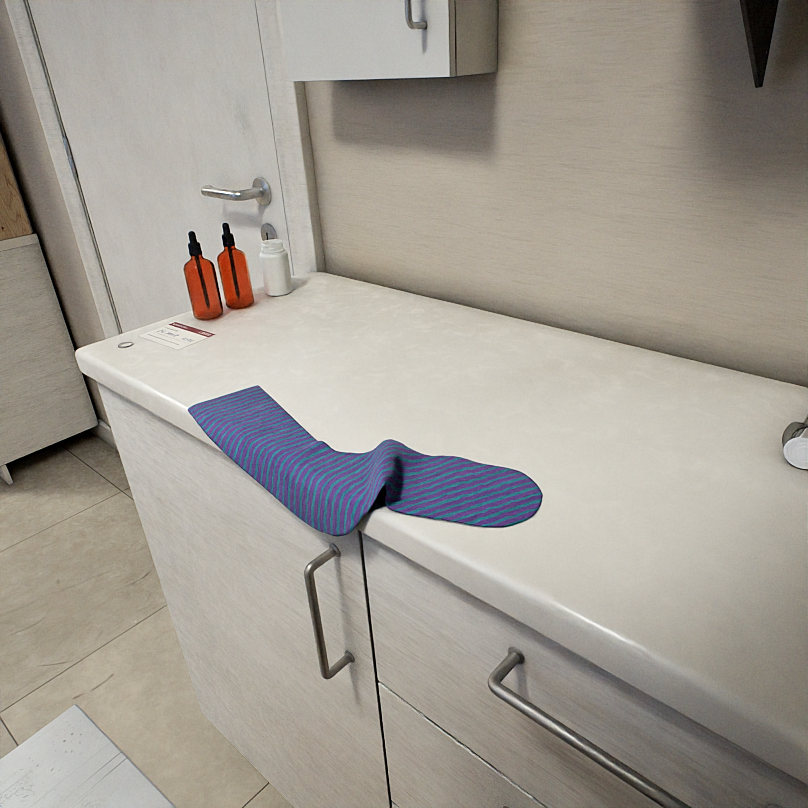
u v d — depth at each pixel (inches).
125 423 37.42
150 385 32.07
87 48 57.83
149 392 31.78
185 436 32.30
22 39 64.29
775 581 18.45
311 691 34.48
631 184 30.53
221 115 48.83
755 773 16.39
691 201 29.04
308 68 36.03
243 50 44.43
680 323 31.59
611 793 20.65
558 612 18.14
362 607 26.93
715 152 27.62
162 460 35.77
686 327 31.47
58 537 78.65
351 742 33.55
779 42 24.68
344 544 25.85
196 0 45.63
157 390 31.55
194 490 34.35
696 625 17.23
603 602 18.11
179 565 41.11
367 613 26.88
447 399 29.12
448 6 28.98
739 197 27.69
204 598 40.36
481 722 24.22
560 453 24.80
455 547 20.47
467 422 27.23
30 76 66.01
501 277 37.65
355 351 34.39
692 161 28.37
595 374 30.51
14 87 71.51
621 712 18.84
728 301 29.68
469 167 36.15
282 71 41.93
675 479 22.95
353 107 40.07
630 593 18.35
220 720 49.36
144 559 74.29
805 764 14.56
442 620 23.26
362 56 33.22
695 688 15.86
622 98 29.28
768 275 28.13
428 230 39.93
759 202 27.25
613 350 32.77
